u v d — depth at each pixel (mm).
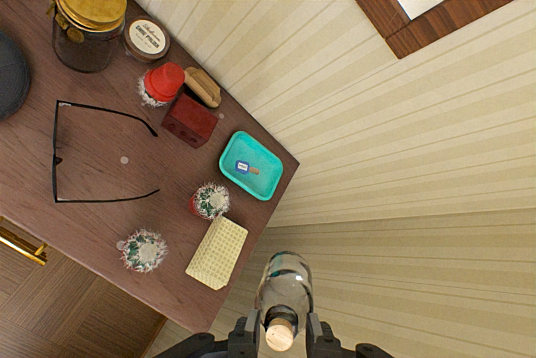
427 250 602
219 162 587
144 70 559
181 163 568
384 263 654
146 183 530
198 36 570
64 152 473
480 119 439
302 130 634
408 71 435
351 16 414
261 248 1058
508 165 475
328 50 468
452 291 519
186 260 545
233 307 951
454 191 567
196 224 565
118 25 421
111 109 519
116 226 494
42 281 1083
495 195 530
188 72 578
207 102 590
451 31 352
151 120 551
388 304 587
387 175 618
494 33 354
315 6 426
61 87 485
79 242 465
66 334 1095
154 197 533
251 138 631
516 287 458
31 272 1071
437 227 619
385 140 551
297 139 663
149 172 535
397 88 463
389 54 429
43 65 477
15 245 522
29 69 466
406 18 367
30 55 470
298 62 510
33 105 461
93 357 1126
